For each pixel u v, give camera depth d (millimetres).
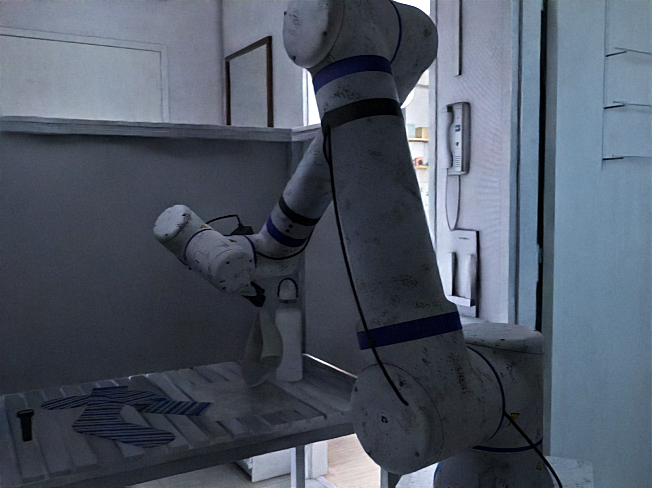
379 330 910
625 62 1910
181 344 1892
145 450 1307
